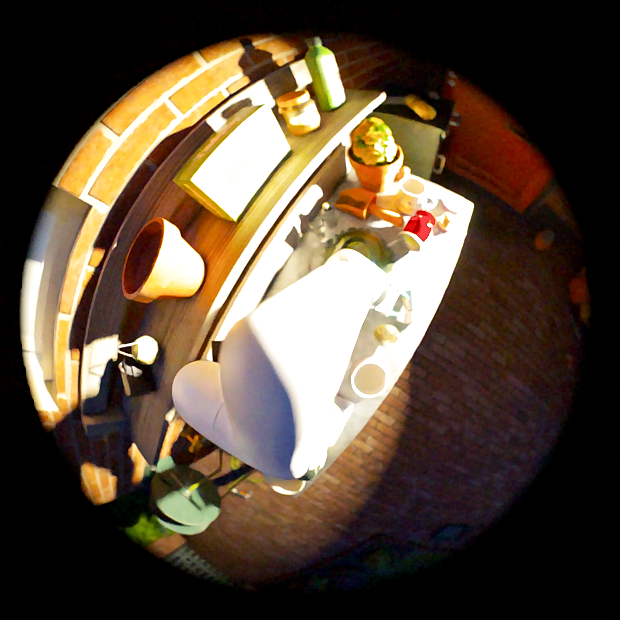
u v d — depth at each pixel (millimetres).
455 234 499
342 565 921
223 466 1516
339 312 134
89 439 265
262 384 87
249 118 197
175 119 187
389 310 388
